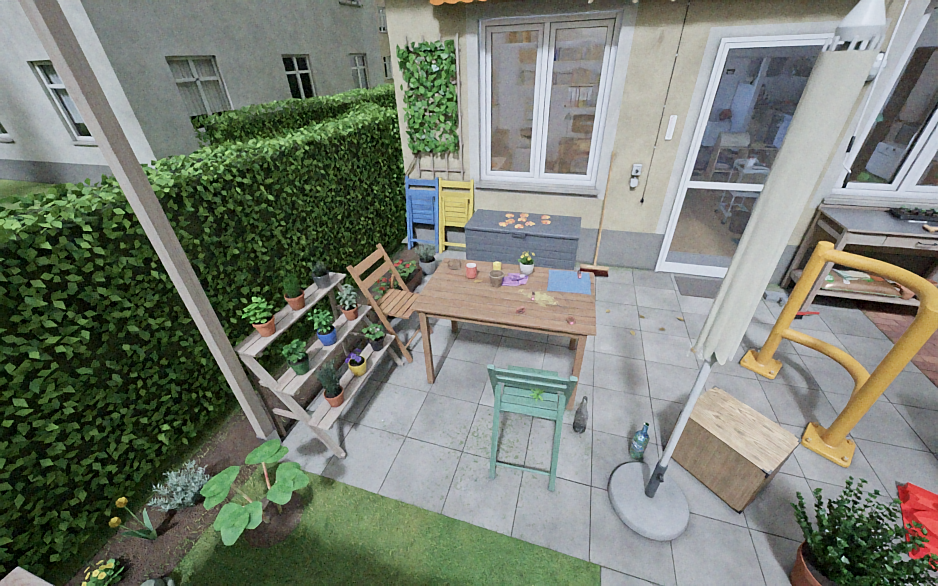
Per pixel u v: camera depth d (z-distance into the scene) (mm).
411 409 2654
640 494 2021
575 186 4025
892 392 2639
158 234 1556
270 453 2004
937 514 1902
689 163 3514
